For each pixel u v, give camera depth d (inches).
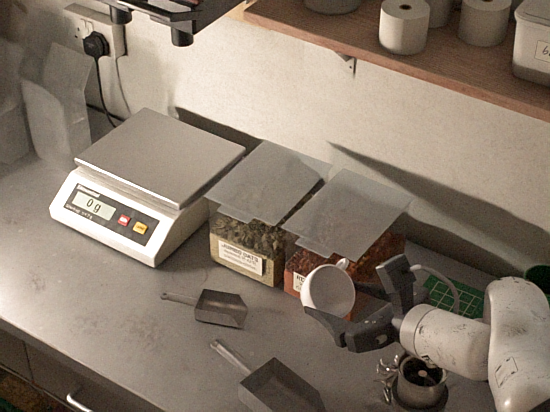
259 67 78.19
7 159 85.95
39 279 74.24
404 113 72.33
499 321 47.67
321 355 68.47
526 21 54.83
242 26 76.79
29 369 77.42
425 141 72.66
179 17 65.73
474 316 71.29
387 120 73.64
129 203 76.50
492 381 45.20
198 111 85.30
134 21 83.61
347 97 74.64
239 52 78.54
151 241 74.64
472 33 60.27
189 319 71.09
